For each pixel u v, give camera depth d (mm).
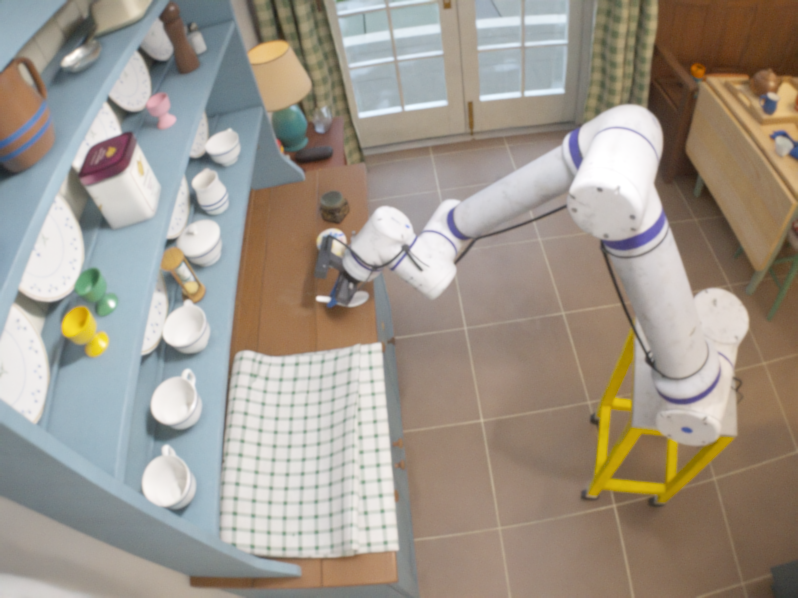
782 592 1443
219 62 1171
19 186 532
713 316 1143
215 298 1114
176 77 1139
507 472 2030
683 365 975
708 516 1779
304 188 1772
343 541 1048
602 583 1713
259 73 1864
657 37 2501
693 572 1663
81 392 654
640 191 745
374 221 1224
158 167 925
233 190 1315
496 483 2009
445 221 1291
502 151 3122
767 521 1710
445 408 2225
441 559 1860
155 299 1084
